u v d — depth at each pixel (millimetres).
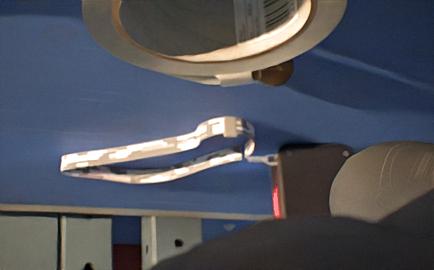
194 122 535
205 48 363
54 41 425
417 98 519
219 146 577
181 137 552
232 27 366
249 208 721
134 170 609
